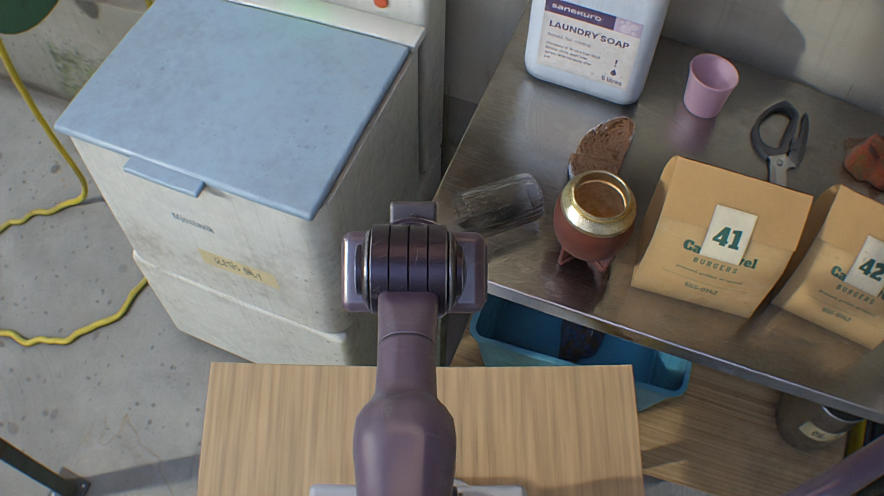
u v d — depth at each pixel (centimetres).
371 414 34.0
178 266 140.6
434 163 162.3
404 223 49.7
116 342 179.7
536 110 111.1
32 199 201.8
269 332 150.8
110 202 128.4
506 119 110.0
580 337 155.2
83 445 165.0
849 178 106.5
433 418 33.8
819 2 104.6
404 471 32.1
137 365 176.7
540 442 90.9
